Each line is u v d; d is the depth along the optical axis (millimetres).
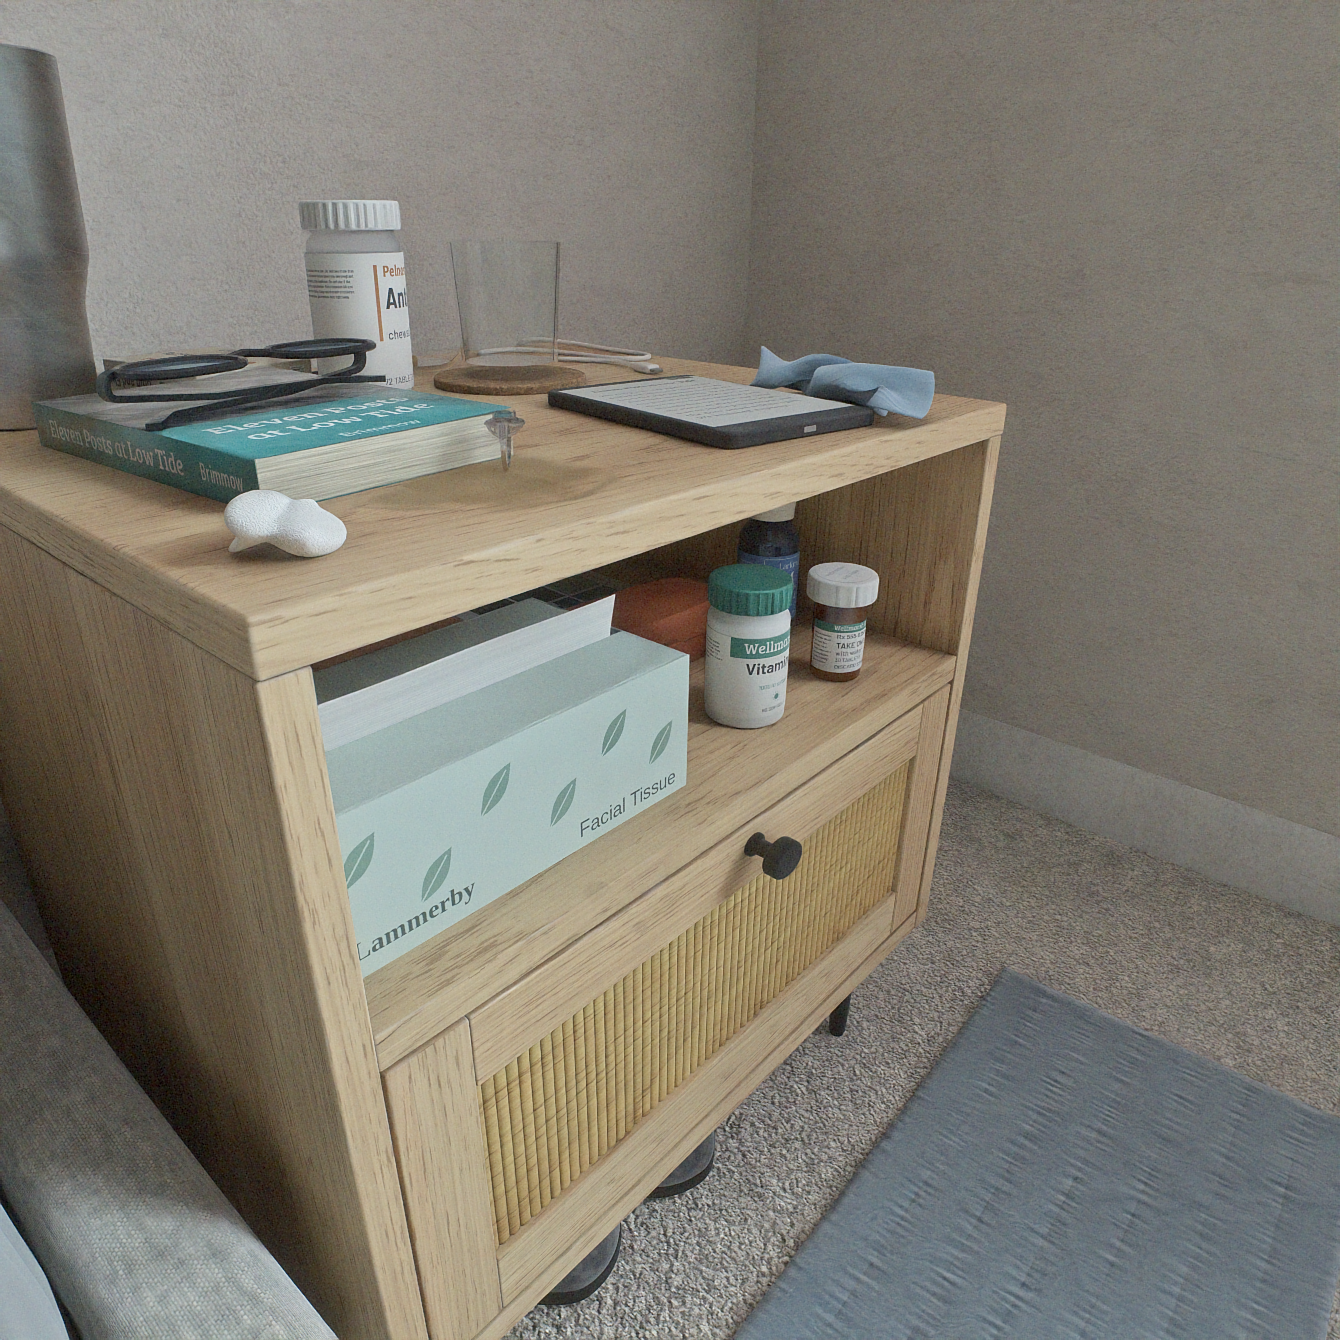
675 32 988
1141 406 941
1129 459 965
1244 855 996
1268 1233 644
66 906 577
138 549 314
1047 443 1015
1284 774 958
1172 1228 649
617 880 434
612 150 973
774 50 1073
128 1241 372
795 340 1177
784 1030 630
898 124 1009
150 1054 548
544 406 561
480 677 436
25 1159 405
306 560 306
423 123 809
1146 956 914
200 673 296
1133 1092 757
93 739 408
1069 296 953
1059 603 1061
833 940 660
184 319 712
